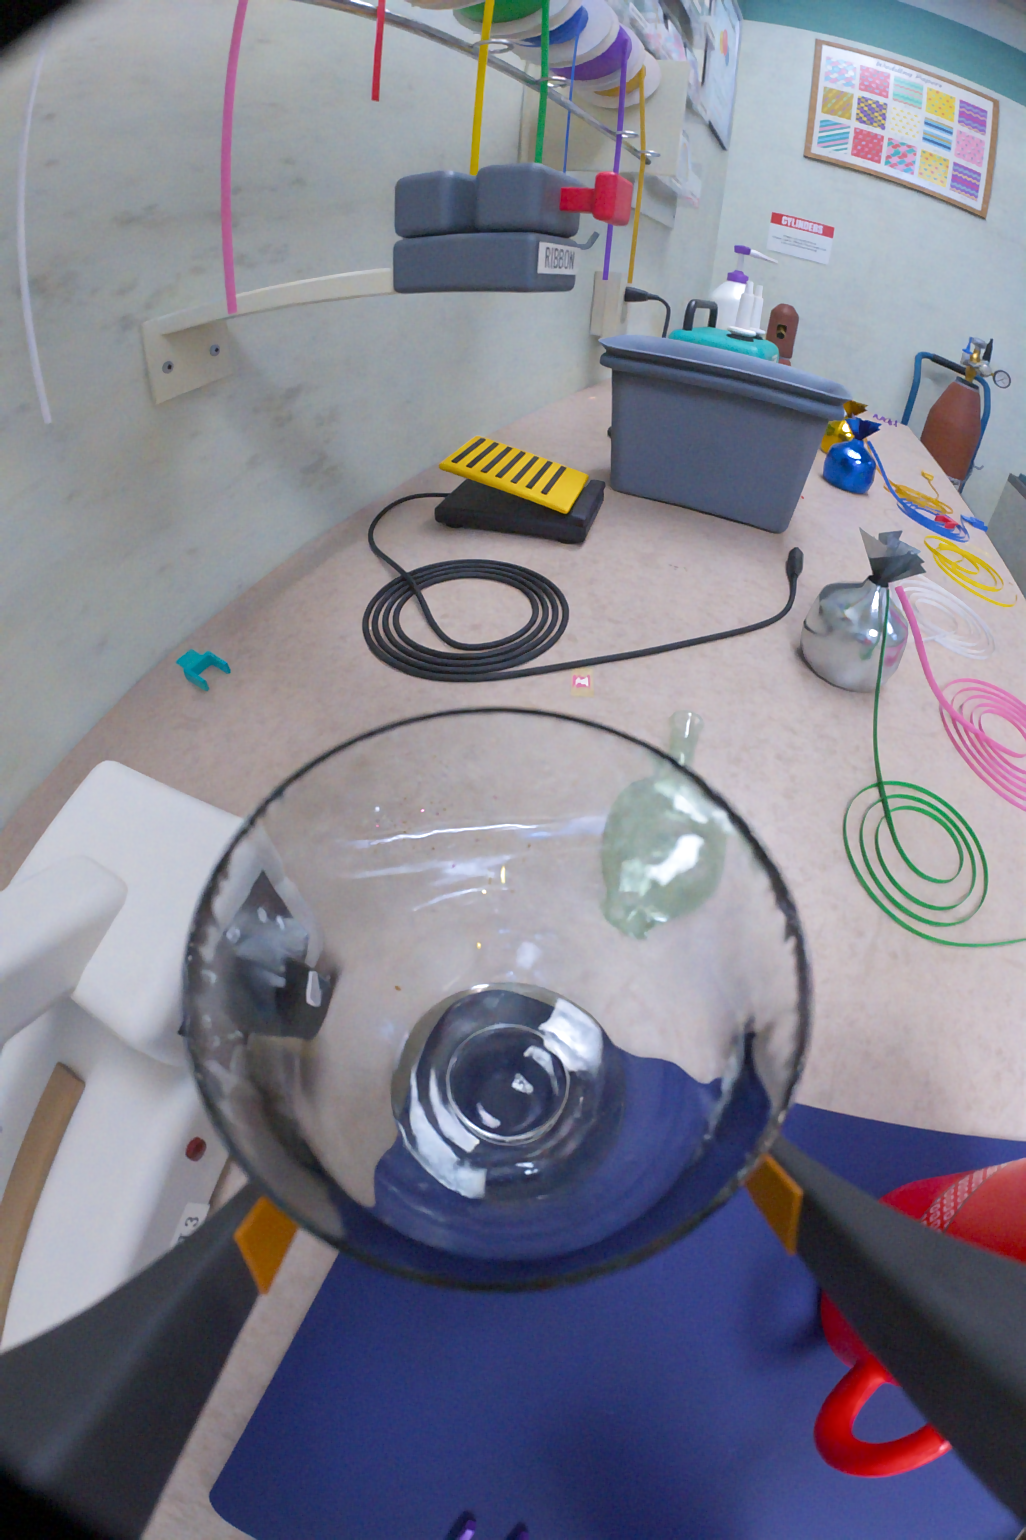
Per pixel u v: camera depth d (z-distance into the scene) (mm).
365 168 235
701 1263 126
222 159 78
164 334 191
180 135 109
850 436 647
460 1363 100
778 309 1284
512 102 292
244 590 352
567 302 623
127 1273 74
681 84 257
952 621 398
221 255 195
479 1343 105
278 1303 106
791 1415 82
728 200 1159
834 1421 61
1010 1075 165
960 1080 167
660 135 315
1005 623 416
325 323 303
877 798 263
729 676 315
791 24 490
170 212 145
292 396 313
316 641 313
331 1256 122
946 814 255
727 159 1029
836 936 212
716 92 675
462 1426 82
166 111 87
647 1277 124
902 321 1245
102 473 207
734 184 1106
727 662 324
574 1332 110
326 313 298
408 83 195
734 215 1196
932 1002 191
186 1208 105
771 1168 63
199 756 250
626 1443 80
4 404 130
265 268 229
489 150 322
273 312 257
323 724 269
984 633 394
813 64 616
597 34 161
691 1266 126
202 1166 115
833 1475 57
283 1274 114
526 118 320
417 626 326
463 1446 76
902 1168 143
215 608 331
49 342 135
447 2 92
